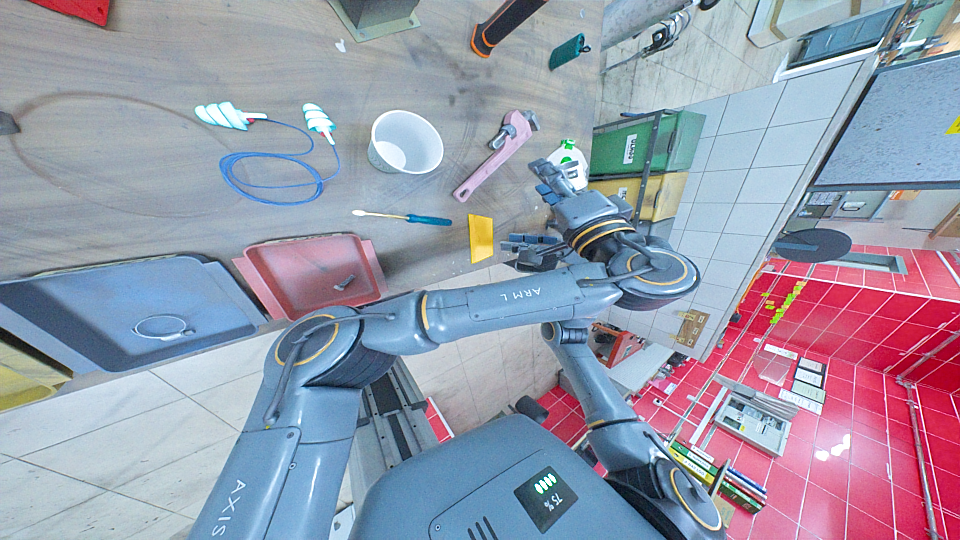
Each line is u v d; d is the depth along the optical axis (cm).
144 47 20.9
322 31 26.5
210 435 108.3
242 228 28.8
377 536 18.7
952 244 352.6
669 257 18.8
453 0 32.1
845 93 102.3
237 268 29.9
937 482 198.1
